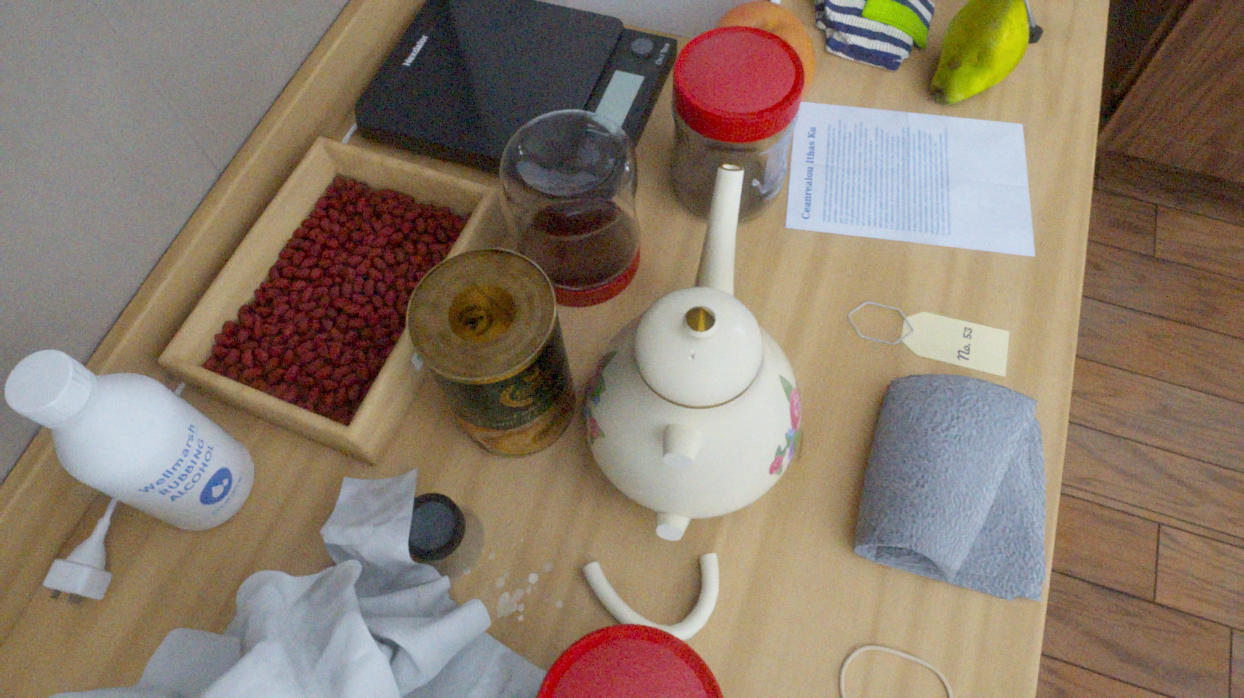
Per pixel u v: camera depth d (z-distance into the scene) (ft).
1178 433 4.176
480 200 1.804
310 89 1.970
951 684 1.432
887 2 2.151
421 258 1.848
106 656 1.523
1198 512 3.976
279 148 1.923
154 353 1.721
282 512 1.645
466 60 2.099
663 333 1.262
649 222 1.945
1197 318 4.487
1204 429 4.178
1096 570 3.871
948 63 1.984
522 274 1.416
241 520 1.641
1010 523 1.528
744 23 1.923
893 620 1.490
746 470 1.379
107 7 1.435
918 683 1.436
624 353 1.394
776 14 1.918
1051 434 1.644
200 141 1.752
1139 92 4.079
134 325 1.649
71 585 1.507
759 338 1.283
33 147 1.377
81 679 1.505
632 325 1.459
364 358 1.731
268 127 1.890
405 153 2.087
